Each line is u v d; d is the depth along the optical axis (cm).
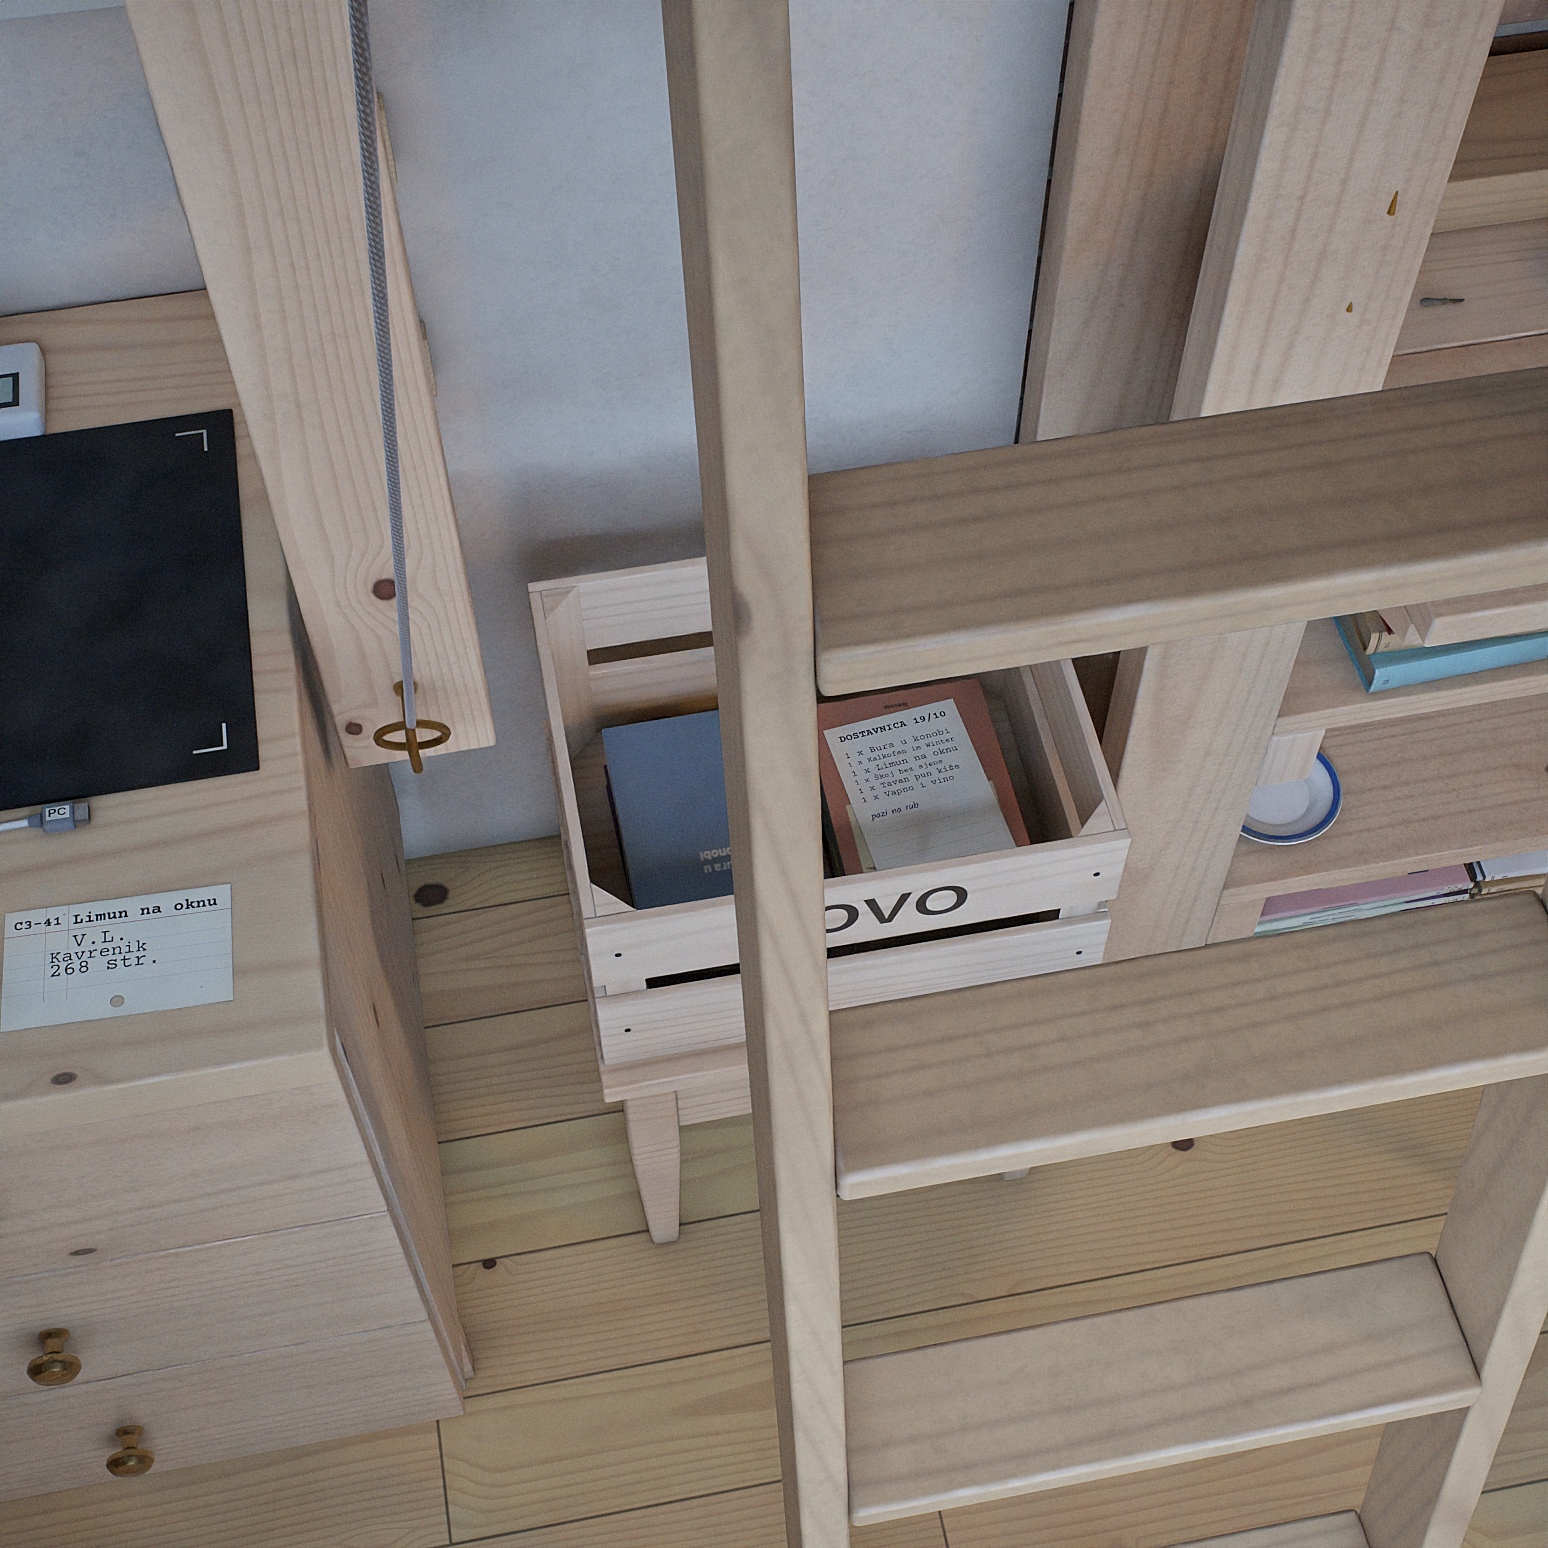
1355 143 117.2
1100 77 145.3
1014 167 157.2
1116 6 140.8
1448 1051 87.7
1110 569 68.0
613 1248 192.9
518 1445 183.4
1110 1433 105.4
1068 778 161.6
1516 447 70.7
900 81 149.0
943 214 159.6
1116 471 70.2
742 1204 195.2
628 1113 169.1
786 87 54.0
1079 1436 105.3
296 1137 129.9
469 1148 198.3
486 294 157.6
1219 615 68.2
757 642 66.1
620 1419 184.6
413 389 118.9
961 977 162.1
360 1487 181.5
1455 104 116.3
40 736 130.2
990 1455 104.8
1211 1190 195.7
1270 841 184.8
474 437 169.3
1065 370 168.0
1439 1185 195.9
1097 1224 194.0
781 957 76.1
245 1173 132.4
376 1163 138.0
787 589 64.9
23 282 148.9
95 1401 157.5
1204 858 178.1
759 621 65.5
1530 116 151.2
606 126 147.5
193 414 144.5
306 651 142.9
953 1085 86.9
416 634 136.0
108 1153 127.1
